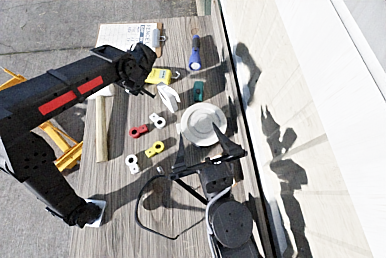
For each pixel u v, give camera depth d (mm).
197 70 752
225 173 246
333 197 261
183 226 550
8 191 1381
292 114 350
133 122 671
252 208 516
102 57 341
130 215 559
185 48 802
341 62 199
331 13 205
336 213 262
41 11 2080
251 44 519
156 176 559
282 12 305
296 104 332
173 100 604
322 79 231
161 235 492
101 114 642
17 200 1359
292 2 275
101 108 649
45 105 262
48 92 259
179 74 729
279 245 437
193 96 715
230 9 692
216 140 540
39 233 1284
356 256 232
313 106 282
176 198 579
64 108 293
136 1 2164
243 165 565
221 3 771
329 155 248
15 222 1306
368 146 179
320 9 221
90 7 2116
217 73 756
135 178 599
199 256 523
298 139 339
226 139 351
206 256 524
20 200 1359
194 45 759
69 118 1606
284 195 417
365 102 177
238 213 246
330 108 223
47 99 260
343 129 207
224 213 245
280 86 384
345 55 193
